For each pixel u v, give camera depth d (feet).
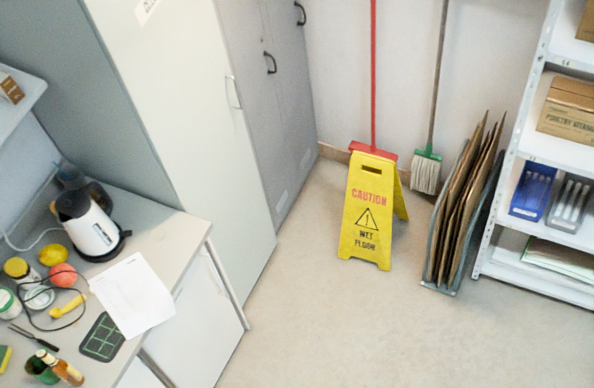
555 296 10.138
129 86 5.912
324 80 9.949
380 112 10.071
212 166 7.821
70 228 6.784
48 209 7.558
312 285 10.560
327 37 9.190
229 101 7.669
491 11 7.851
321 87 10.108
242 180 8.714
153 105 6.333
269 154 9.467
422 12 8.231
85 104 6.400
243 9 7.453
